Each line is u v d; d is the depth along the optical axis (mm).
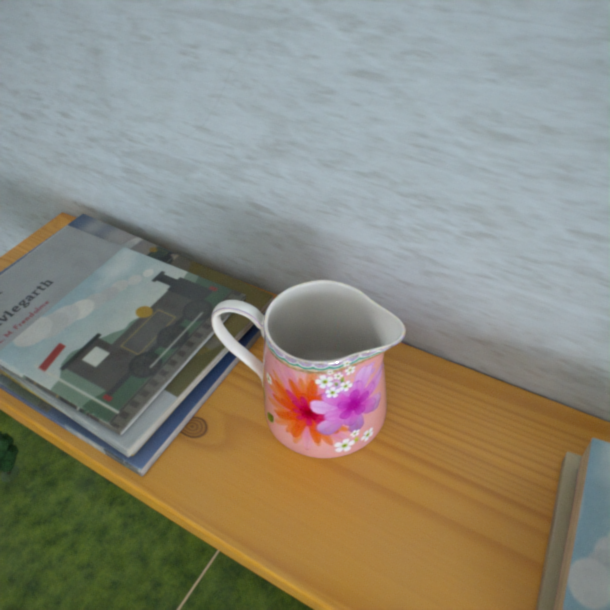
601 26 240
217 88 378
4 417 1110
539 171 297
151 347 419
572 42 250
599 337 345
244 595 850
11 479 1010
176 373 403
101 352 418
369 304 352
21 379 411
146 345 421
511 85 276
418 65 295
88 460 389
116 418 376
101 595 861
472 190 326
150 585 868
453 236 354
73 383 399
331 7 299
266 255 467
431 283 390
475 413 393
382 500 353
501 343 391
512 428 383
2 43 470
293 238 435
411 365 426
